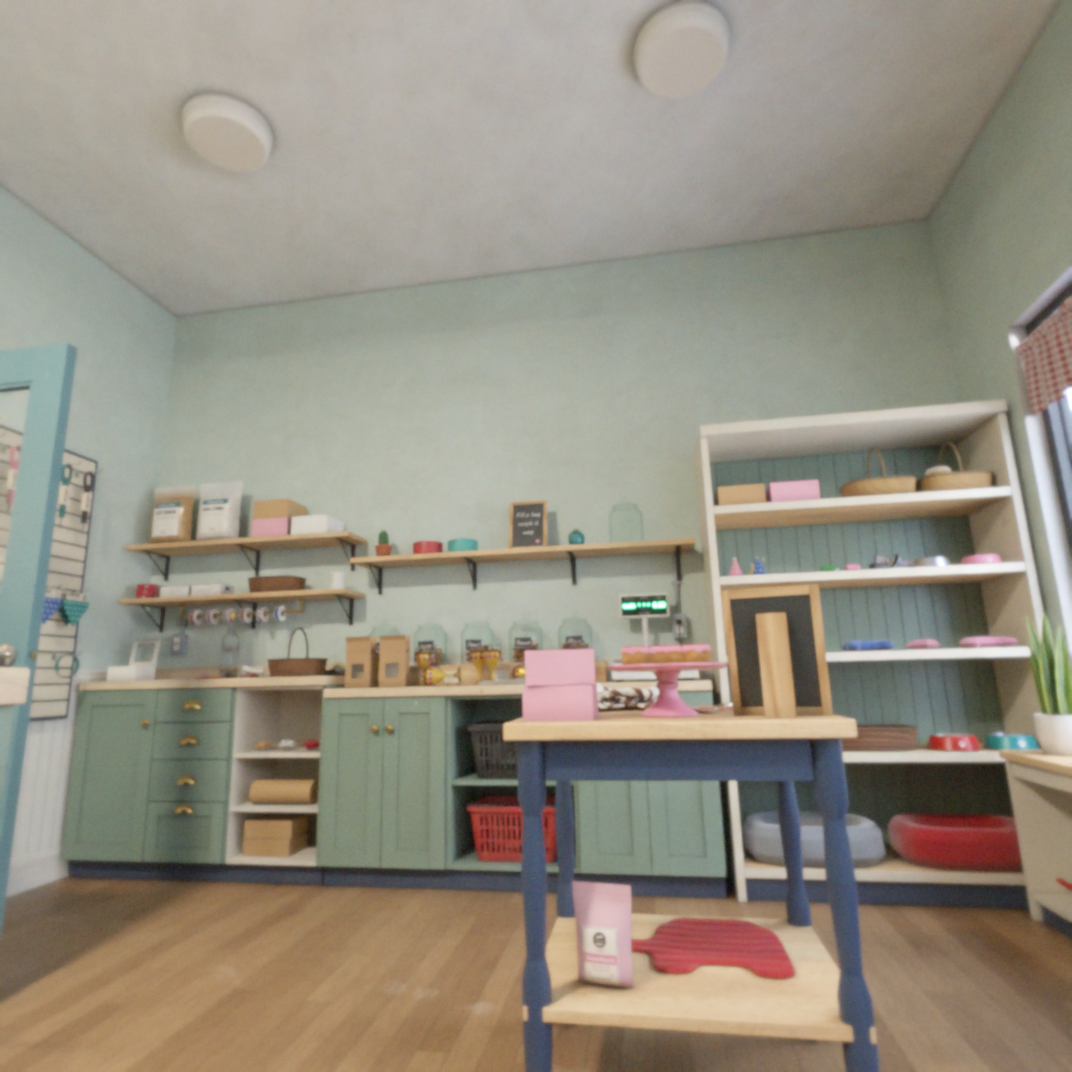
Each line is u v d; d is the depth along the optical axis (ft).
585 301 12.413
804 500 9.604
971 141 9.847
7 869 6.499
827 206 11.156
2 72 8.364
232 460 13.079
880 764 9.905
